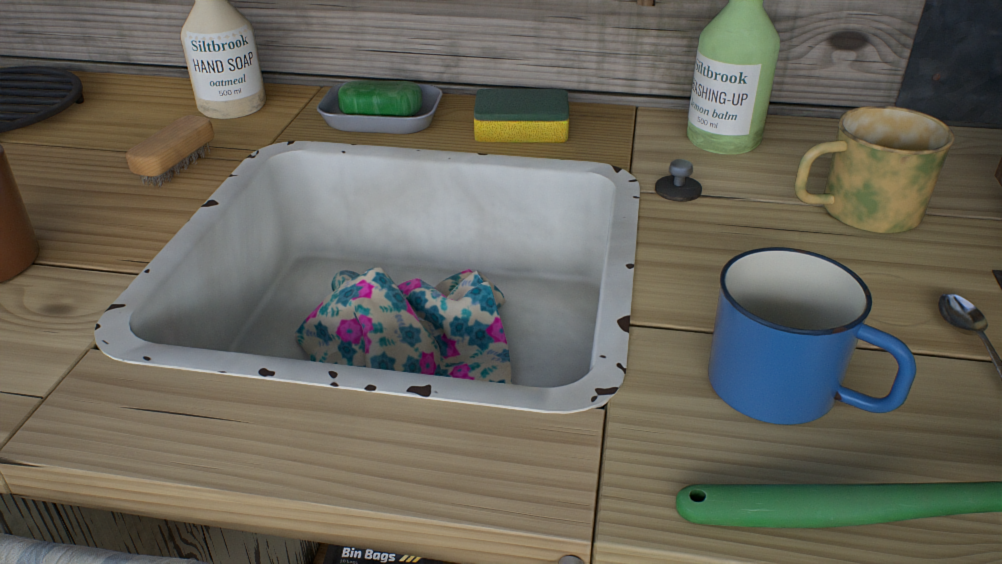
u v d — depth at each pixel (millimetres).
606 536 447
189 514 495
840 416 519
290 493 473
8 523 645
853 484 446
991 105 841
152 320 631
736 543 443
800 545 441
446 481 479
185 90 953
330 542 486
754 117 788
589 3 859
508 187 801
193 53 848
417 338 715
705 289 629
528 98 845
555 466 488
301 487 477
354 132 858
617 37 874
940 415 519
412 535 468
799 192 690
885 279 637
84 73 998
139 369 561
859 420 516
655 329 591
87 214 728
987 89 832
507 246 841
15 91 911
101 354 574
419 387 541
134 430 515
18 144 843
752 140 803
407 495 471
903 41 826
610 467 487
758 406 505
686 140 835
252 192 778
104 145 839
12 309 617
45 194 758
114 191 762
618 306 610
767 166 789
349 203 845
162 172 755
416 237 855
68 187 769
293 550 1259
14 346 582
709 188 755
